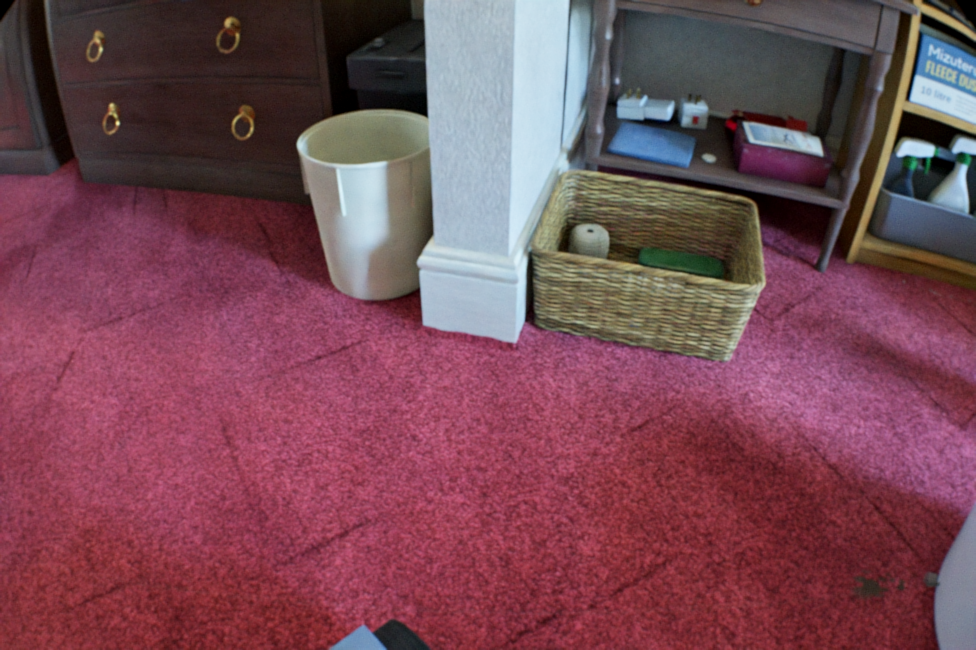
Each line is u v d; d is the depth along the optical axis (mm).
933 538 773
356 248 1101
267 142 1371
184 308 1168
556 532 815
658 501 849
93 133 1489
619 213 1238
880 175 1149
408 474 886
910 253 1230
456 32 795
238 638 694
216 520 819
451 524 825
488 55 804
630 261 1266
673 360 1060
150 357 1064
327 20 1168
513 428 950
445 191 957
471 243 1005
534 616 726
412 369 1044
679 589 748
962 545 629
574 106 1384
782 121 1356
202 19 1207
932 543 767
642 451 915
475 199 952
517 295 1020
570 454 912
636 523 823
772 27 993
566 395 1000
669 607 730
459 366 1050
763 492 854
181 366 1047
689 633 703
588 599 742
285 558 781
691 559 779
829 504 833
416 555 789
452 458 907
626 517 830
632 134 1324
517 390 1009
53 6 1251
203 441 924
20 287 1236
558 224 1209
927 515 804
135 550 775
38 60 1496
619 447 921
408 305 1171
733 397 994
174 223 1413
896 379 1020
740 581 751
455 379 1027
